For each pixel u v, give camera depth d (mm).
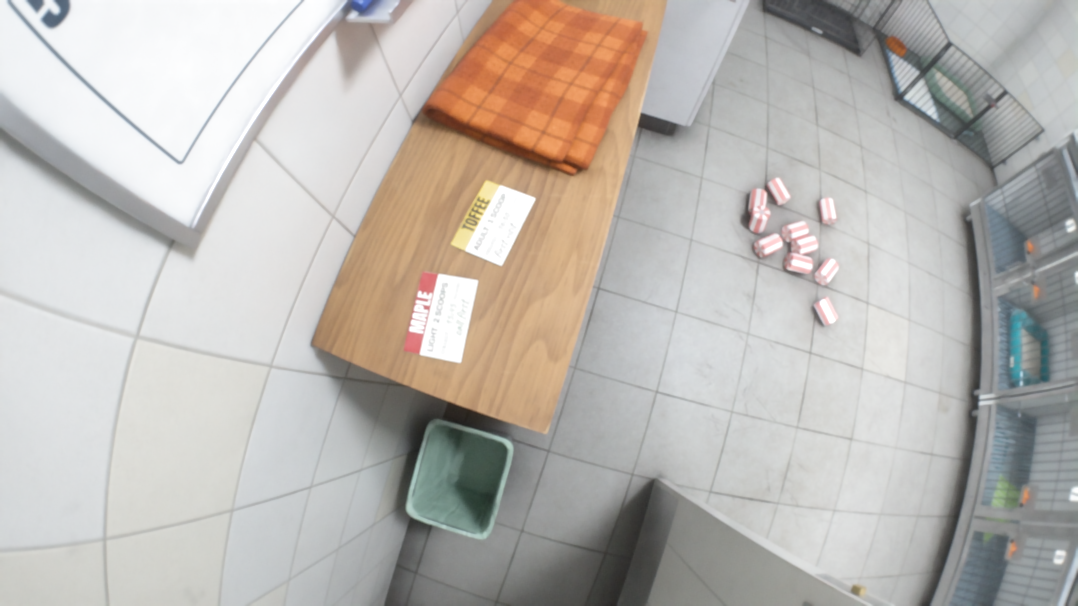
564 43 593
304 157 372
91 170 137
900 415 1293
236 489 358
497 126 537
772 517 1206
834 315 1361
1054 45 846
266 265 362
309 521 546
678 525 932
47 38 72
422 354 469
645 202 1572
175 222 221
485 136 553
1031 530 568
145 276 215
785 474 1254
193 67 193
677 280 1478
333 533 646
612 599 1136
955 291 1456
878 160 1674
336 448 611
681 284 1473
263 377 393
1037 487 634
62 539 110
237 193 295
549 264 504
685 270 1489
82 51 101
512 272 501
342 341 474
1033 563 607
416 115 577
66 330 144
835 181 1622
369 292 493
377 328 480
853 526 1165
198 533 287
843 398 1330
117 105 144
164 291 237
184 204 229
